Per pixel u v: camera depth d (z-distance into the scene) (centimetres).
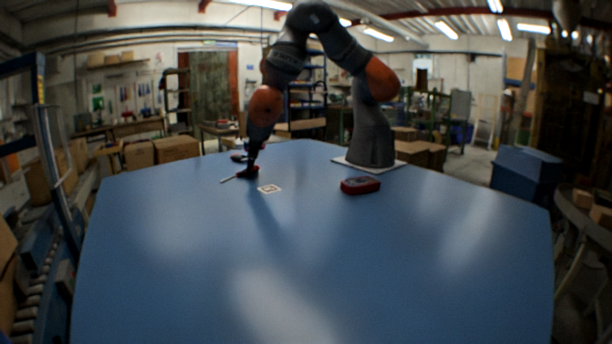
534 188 110.2
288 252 49.1
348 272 42.8
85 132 241.7
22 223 79.1
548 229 47.2
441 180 88.9
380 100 94.5
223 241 52.4
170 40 435.8
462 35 562.0
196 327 30.1
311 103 399.9
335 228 57.8
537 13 234.4
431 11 432.3
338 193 77.8
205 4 417.6
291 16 73.2
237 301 36.0
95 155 156.7
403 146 267.3
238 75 571.4
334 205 69.7
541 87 201.6
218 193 78.2
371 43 822.2
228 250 49.3
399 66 791.2
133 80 415.9
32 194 90.1
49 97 278.1
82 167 152.9
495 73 519.4
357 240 52.7
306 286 39.7
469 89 607.5
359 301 35.8
